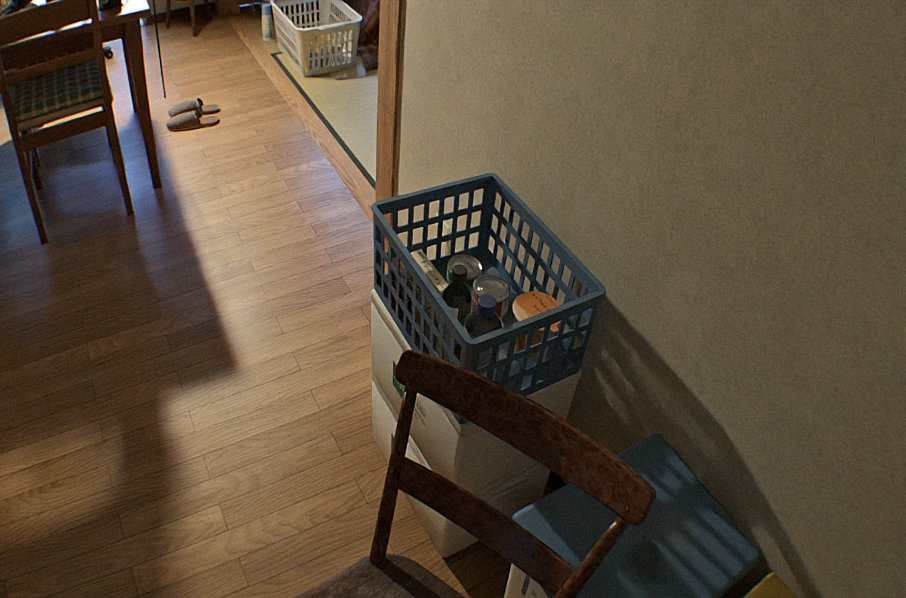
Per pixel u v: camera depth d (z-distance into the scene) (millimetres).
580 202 1261
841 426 829
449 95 1601
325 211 2409
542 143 1320
